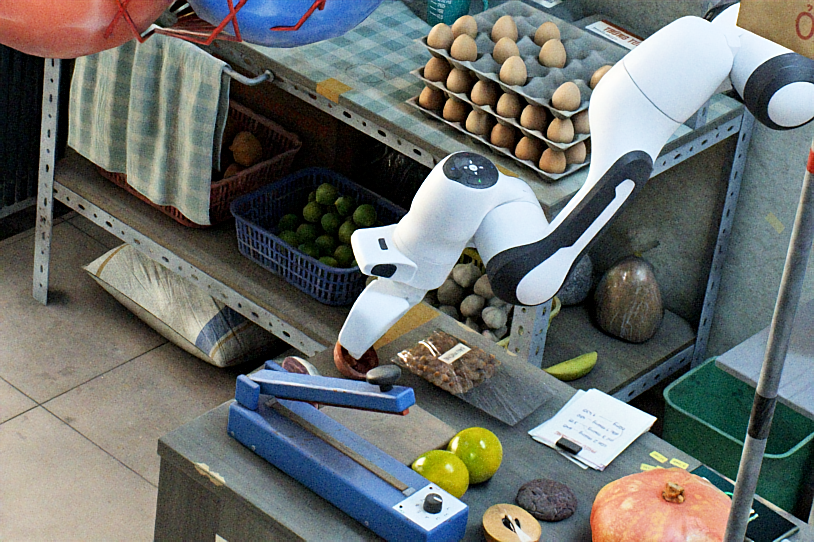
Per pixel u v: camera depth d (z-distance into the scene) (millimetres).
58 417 4079
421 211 2828
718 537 2638
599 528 2663
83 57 4003
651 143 2789
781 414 3944
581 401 2990
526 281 2793
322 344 3879
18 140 4671
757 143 3850
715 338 4027
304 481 2764
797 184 3817
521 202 2861
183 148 3885
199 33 807
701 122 3690
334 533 2703
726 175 3905
